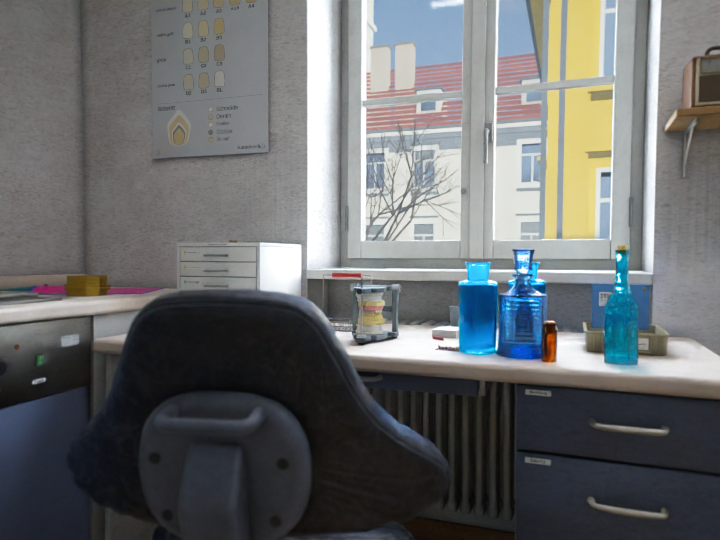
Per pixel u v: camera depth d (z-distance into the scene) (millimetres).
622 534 1168
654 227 1720
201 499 693
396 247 2292
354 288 1535
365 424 757
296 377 737
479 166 2162
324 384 739
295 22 2091
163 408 736
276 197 2133
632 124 2024
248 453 723
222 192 2209
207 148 2212
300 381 737
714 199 1669
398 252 2289
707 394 1095
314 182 2146
